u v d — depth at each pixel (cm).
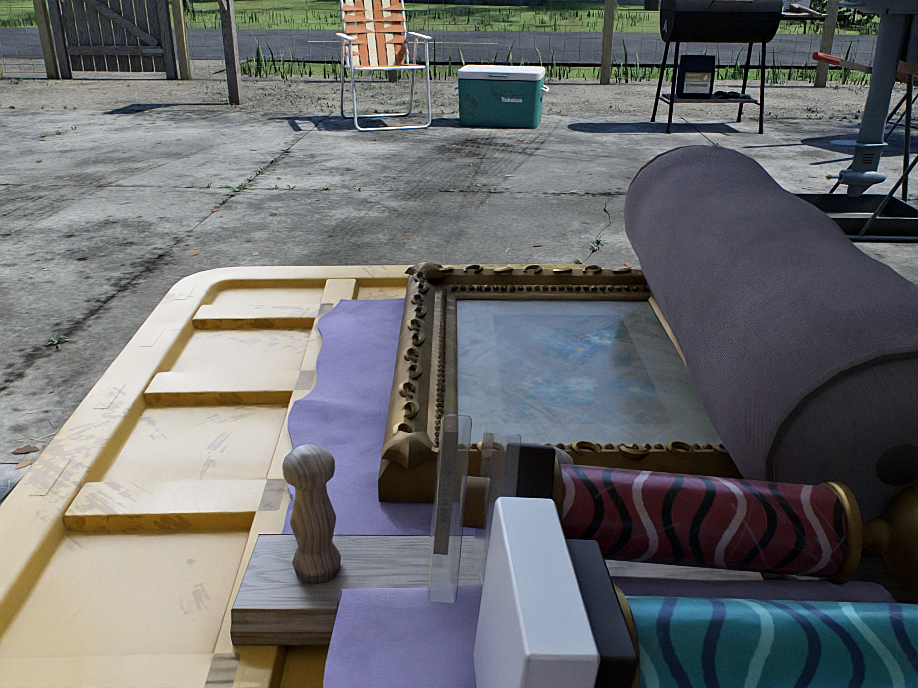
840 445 40.8
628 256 332.1
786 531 36.8
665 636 27.1
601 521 36.5
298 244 344.0
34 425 206.9
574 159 501.8
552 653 23.2
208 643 44.7
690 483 37.7
